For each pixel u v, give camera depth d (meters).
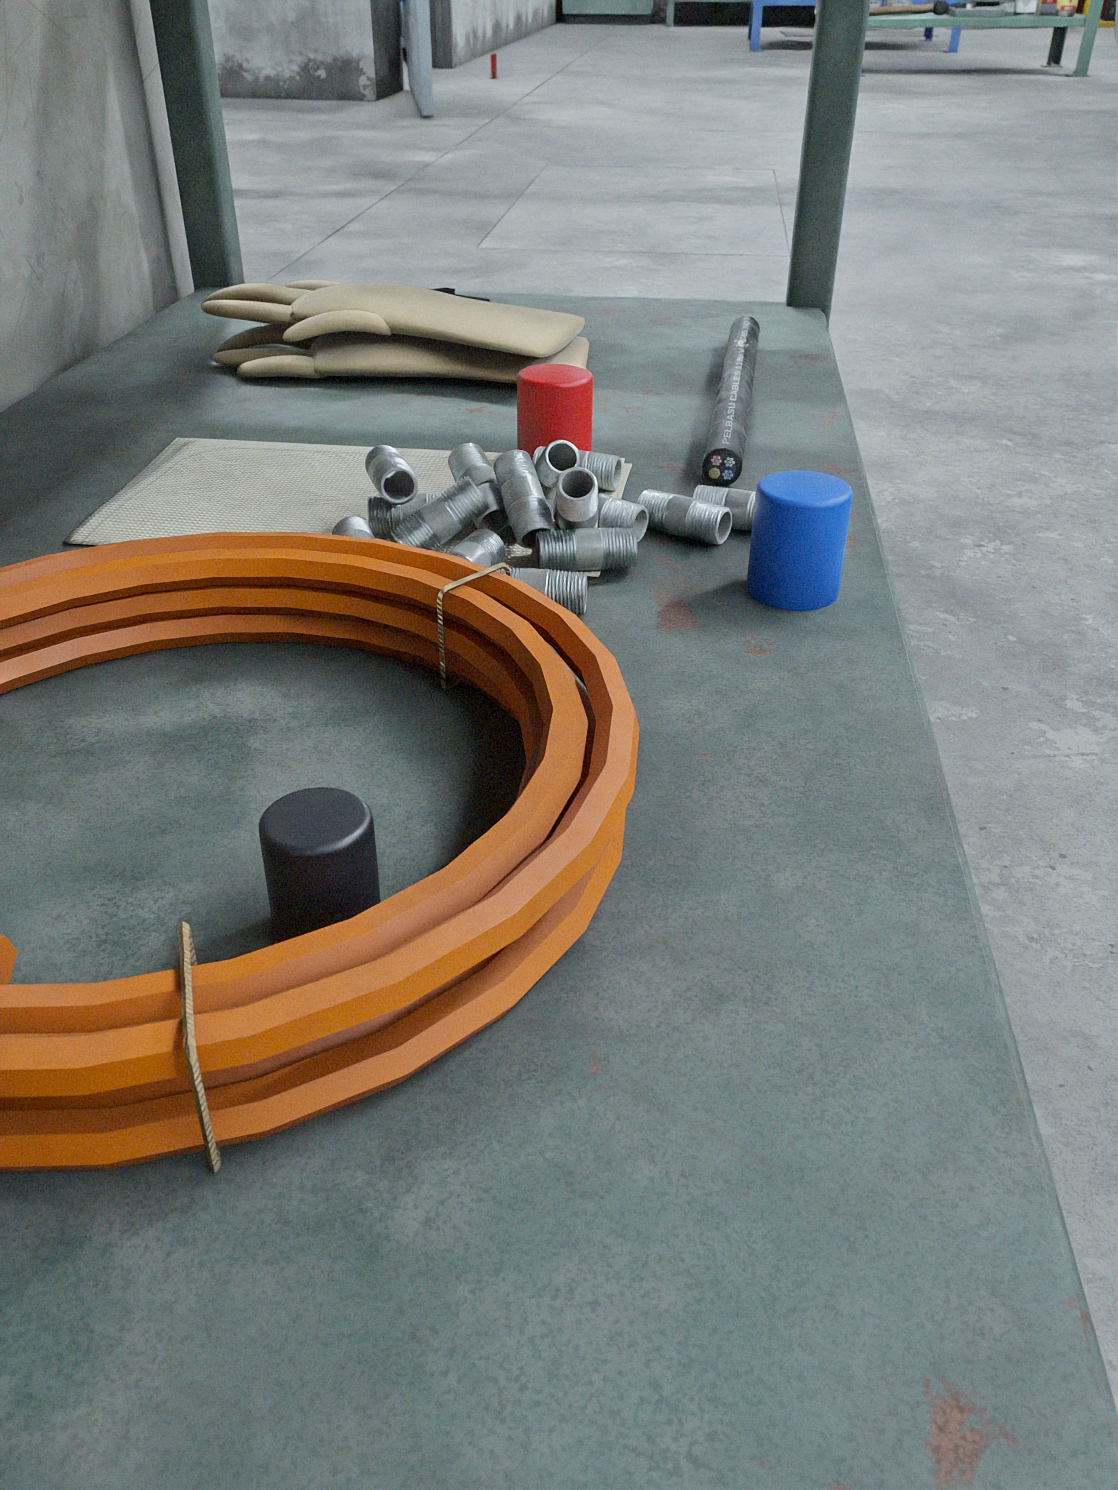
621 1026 0.367
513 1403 0.272
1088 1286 0.485
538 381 0.721
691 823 0.453
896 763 0.487
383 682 0.539
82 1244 0.305
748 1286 0.296
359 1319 0.288
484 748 0.495
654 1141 0.331
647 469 0.765
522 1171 0.323
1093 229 2.319
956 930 0.404
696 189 2.717
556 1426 0.268
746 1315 0.290
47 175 0.957
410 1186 0.319
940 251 2.158
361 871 0.376
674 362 0.966
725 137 3.464
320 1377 0.277
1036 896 0.683
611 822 0.387
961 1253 0.304
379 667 0.551
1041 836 0.730
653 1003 0.375
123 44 1.066
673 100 4.301
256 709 0.520
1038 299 1.860
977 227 2.342
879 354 1.609
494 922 0.339
